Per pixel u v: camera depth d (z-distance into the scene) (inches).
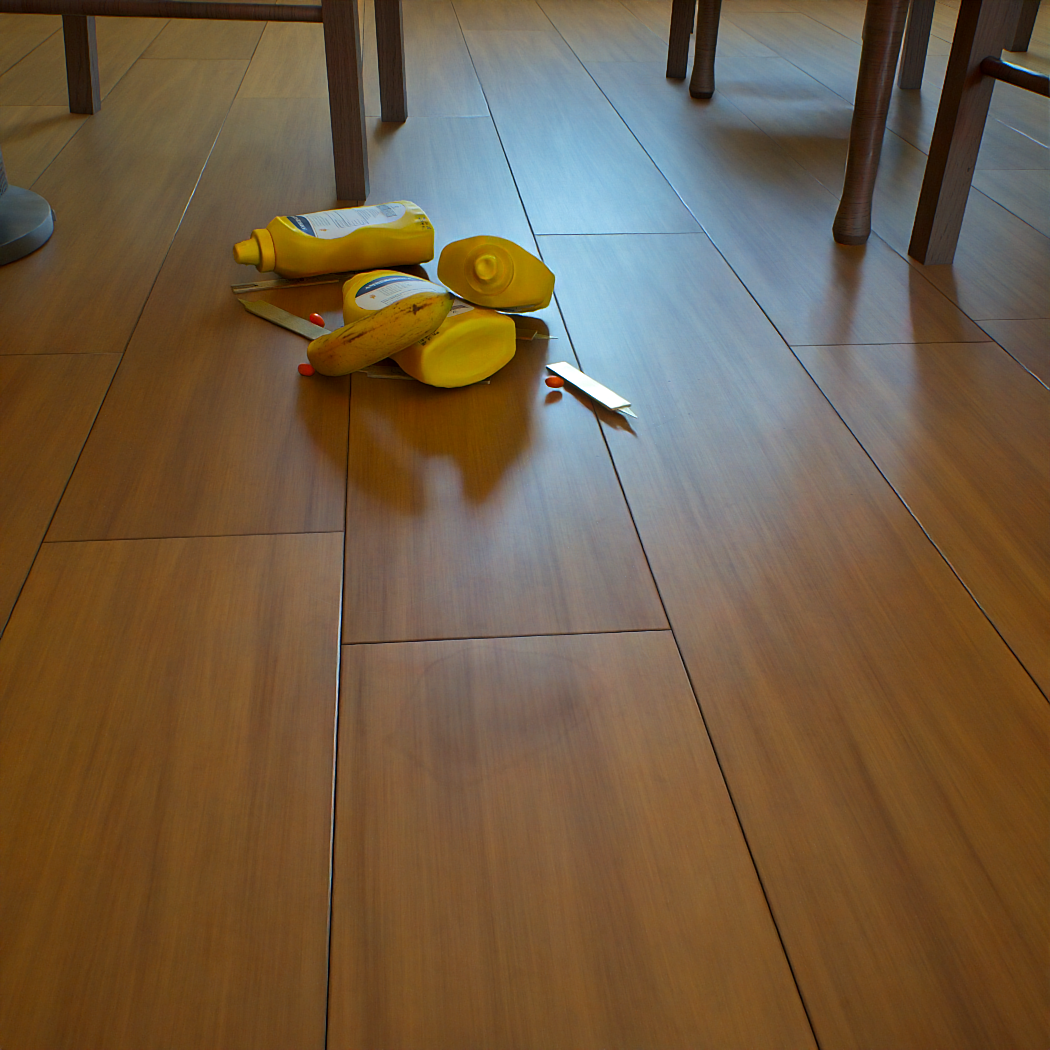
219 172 60.25
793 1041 19.13
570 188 59.20
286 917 20.99
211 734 24.95
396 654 27.37
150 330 42.98
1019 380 40.95
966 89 46.99
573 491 33.86
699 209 56.72
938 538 32.15
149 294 46.08
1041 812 23.57
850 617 28.99
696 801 23.61
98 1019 19.19
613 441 36.50
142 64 82.20
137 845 22.33
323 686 26.35
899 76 81.24
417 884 21.68
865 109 49.84
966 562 31.17
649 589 29.81
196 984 19.79
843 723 25.69
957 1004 19.79
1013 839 22.95
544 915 21.15
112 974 19.92
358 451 35.59
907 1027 19.40
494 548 31.25
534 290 39.71
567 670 27.01
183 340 42.29
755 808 23.49
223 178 59.37
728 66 86.08
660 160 63.99
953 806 23.66
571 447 36.10
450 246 39.73
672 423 37.62
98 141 64.83
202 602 28.92
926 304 46.83
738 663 27.38
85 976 19.87
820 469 35.28
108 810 23.06
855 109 50.25
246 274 48.02
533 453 35.73
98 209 54.76
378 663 27.07
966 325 45.07
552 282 43.56
